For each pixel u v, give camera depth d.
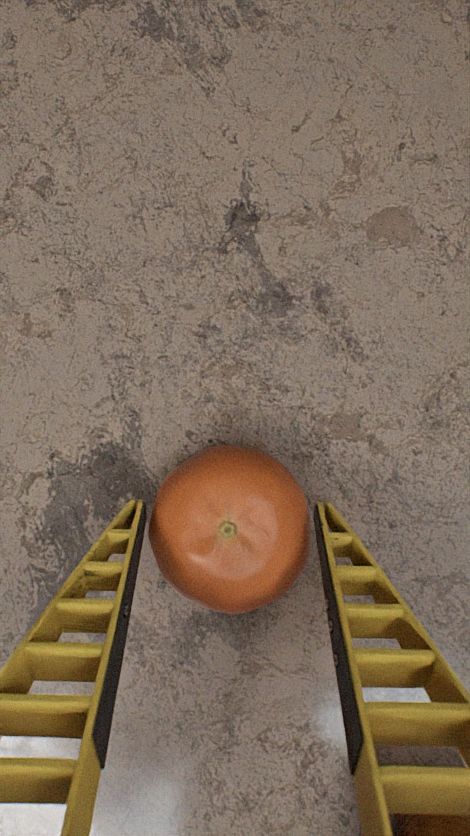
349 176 0.272
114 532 0.197
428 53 0.281
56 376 0.262
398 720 0.144
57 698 0.143
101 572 0.184
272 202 0.272
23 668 0.158
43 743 0.233
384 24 0.286
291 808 0.223
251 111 0.281
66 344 0.265
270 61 0.286
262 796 0.225
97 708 0.141
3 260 0.275
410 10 0.286
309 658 0.233
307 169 0.274
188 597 0.206
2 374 0.264
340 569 0.181
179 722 0.232
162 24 0.294
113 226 0.274
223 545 0.194
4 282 0.273
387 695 0.229
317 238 0.267
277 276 0.264
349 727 0.146
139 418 0.256
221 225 0.271
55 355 0.264
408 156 0.272
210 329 0.262
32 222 0.277
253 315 0.262
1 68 0.295
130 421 0.256
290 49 0.286
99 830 0.226
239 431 0.252
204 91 0.285
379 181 0.270
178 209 0.274
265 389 0.255
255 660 0.234
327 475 0.246
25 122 0.288
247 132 0.279
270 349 0.258
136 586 0.243
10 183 0.282
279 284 0.264
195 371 0.259
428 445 0.246
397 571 0.237
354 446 0.248
